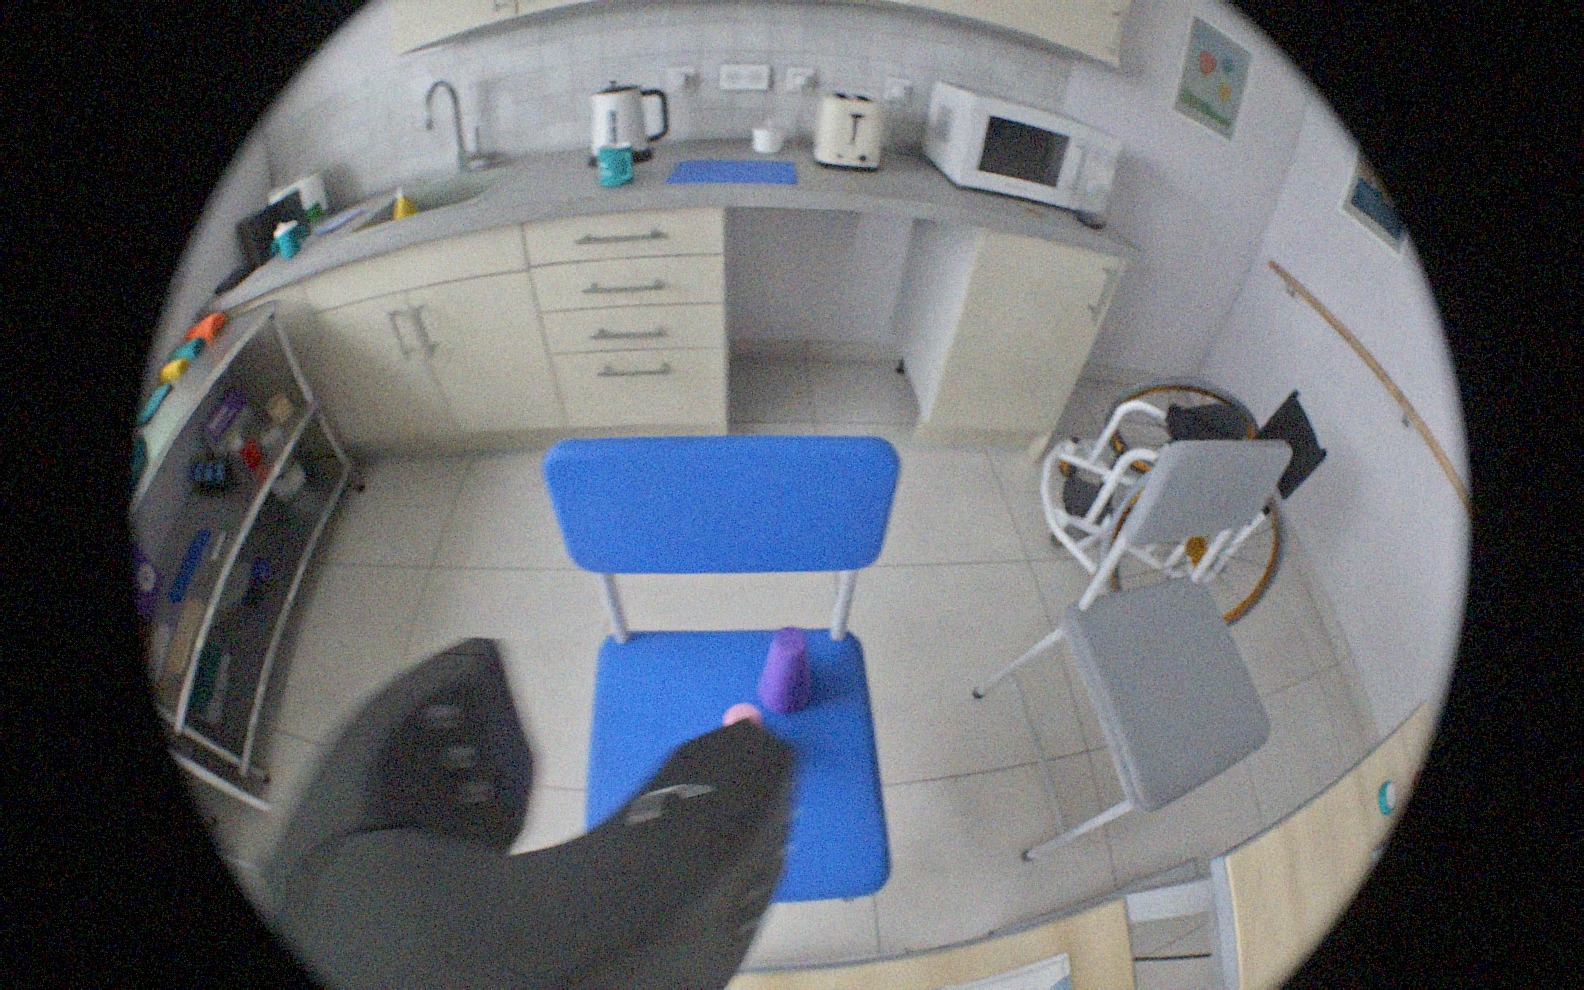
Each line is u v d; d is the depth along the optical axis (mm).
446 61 992
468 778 122
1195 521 754
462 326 1232
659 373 1393
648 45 1131
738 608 1389
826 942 886
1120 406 1484
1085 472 1831
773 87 1289
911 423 1908
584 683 1217
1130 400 1557
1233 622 1232
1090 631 880
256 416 1161
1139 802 687
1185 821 1029
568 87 1192
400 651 1191
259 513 1245
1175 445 647
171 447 828
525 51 1055
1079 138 1056
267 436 1053
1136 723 765
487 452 1676
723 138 1414
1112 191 1545
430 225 958
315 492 1330
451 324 1220
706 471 573
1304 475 1016
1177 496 693
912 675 1301
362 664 1143
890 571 1496
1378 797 321
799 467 578
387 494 1527
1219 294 1852
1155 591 944
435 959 51
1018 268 1246
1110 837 1024
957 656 1340
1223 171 1381
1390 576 1092
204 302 876
